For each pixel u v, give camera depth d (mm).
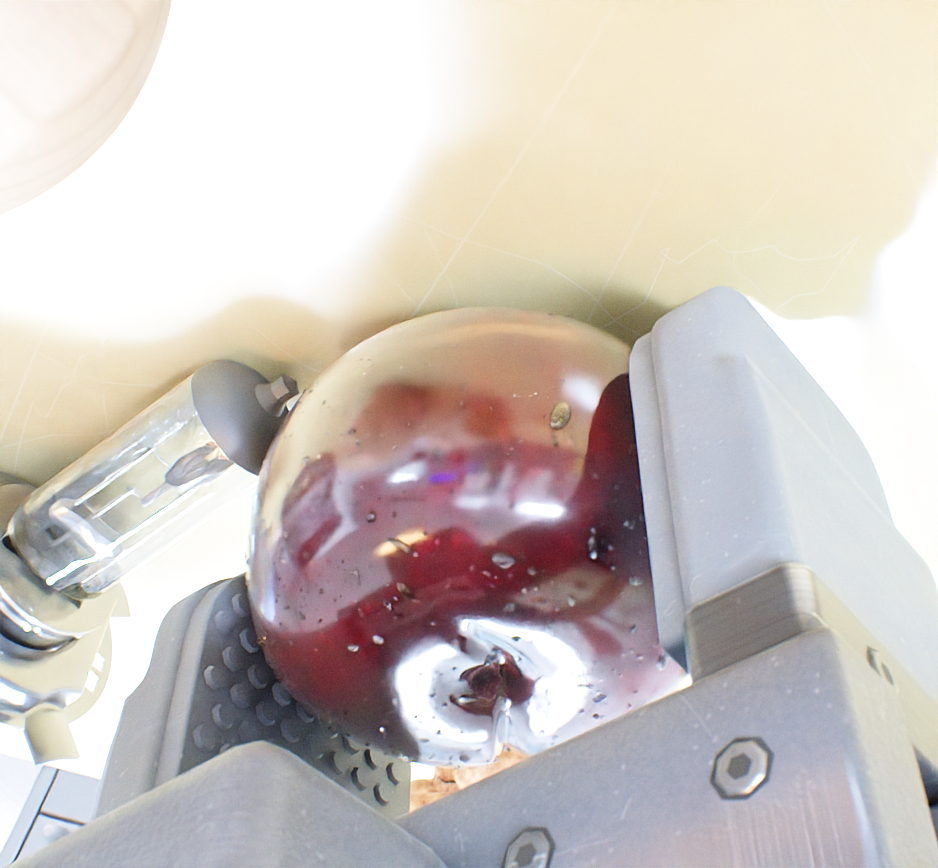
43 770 1451
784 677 98
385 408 149
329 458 150
